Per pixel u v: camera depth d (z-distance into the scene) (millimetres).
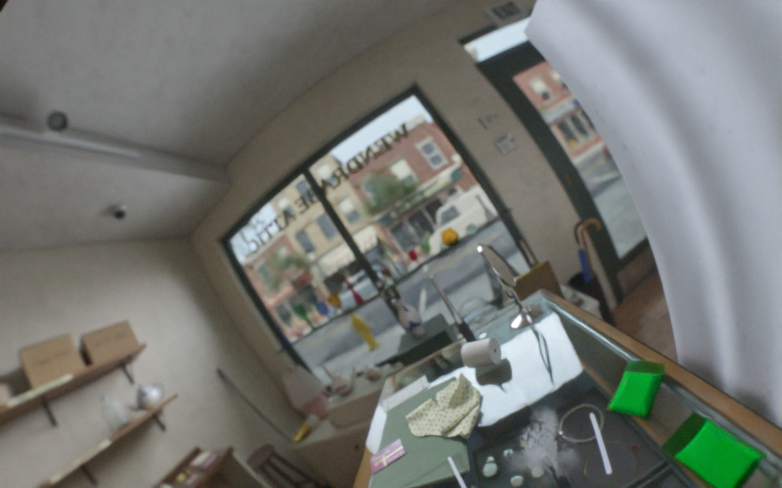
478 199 1476
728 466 69
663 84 119
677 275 209
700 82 87
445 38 1370
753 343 107
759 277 96
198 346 1388
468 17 1323
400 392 659
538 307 625
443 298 694
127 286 1070
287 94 1444
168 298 1345
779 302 76
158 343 1112
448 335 1088
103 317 834
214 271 1784
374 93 1479
